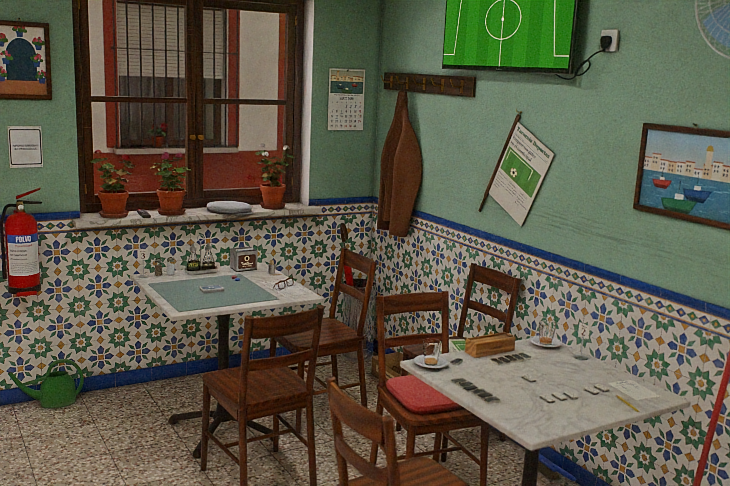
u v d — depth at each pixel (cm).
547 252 350.9
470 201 398.7
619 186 313.5
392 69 453.3
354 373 458.1
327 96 452.4
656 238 299.6
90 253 402.9
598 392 258.1
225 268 393.9
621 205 313.3
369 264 389.3
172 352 437.7
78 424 379.2
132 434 371.6
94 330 412.6
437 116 418.1
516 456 367.3
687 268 288.5
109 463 344.2
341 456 244.9
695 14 277.7
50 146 381.9
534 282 361.4
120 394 415.1
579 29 325.8
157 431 375.8
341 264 410.2
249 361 298.8
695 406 290.0
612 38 308.9
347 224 478.0
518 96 361.4
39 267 380.6
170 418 384.1
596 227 325.8
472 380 264.8
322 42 443.5
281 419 350.4
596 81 319.9
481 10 368.9
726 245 273.8
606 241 321.6
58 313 401.1
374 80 465.9
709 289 281.1
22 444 357.4
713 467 285.2
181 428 379.9
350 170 470.8
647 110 298.8
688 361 291.2
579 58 327.0
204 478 335.4
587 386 261.8
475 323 402.7
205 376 330.6
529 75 354.0
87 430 373.5
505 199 373.2
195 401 410.7
